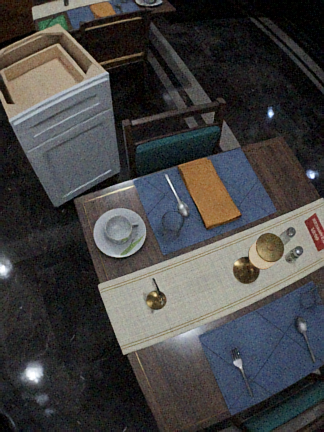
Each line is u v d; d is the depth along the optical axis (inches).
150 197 44.34
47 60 58.46
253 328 37.08
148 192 44.66
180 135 47.39
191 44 105.97
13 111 44.77
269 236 32.28
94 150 62.72
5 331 62.08
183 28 111.13
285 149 49.23
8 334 61.86
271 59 105.22
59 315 64.76
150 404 32.77
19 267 68.83
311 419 54.83
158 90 93.80
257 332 36.86
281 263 40.92
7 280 67.28
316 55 105.79
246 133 87.77
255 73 100.36
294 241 42.34
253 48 107.60
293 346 35.98
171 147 48.05
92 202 43.81
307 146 87.25
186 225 42.77
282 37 114.02
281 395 58.07
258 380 34.13
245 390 33.58
